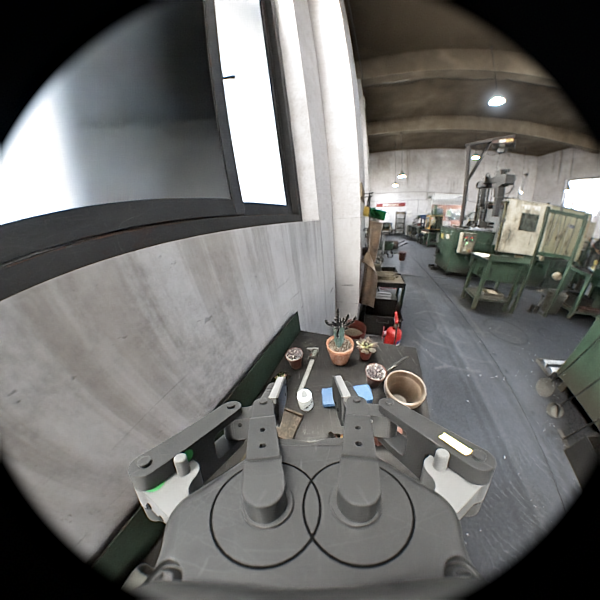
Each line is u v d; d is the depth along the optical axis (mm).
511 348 1209
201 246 318
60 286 119
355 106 929
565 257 1037
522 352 1120
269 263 561
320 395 493
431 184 8764
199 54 245
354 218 1275
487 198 2268
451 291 2522
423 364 1349
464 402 940
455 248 2846
